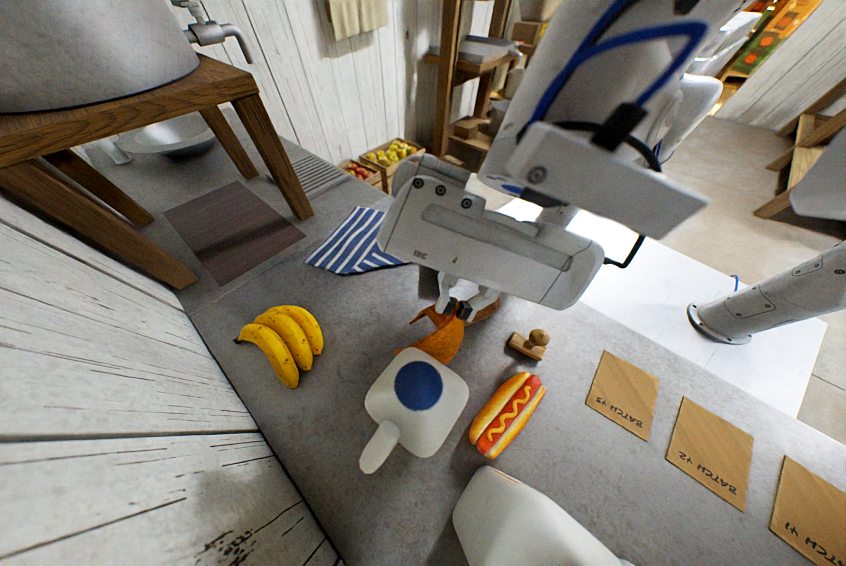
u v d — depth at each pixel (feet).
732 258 4.907
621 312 1.998
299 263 1.912
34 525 0.422
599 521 1.028
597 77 0.481
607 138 0.345
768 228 5.374
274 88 4.223
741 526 1.009
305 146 5.195
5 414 0.501
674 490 1.080
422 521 1.042
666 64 0.539
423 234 0.651
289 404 1.322
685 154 7.248
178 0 1.453
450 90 5.745
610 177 0.353
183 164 2.852
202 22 1.480
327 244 2.019
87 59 1.017
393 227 0.641
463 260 0.681
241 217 2.255
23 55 0.932
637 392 1.310
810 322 1.907
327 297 1.720
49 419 0.556
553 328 1.542
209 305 1.711
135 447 0.671
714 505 1.048
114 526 0.506
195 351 1.382
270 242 2.053
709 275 2.191
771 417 1.232
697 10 0.705
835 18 6.339
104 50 1.036
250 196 2.444
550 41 0.519
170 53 1.229
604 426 1.227
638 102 0.319
